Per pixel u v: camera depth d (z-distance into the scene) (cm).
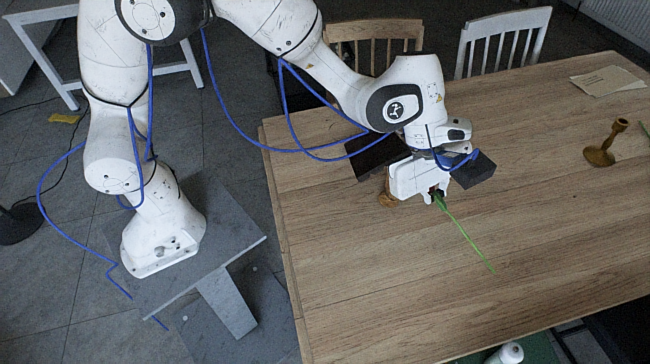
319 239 88.8
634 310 101.7
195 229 92.0
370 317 75.5
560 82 126.9
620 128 92.9
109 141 63.4
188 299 158.6
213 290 113.8
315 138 113.4
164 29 47.4
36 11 204.6
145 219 83.5
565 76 129.2
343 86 72.1
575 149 104.8
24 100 270.4
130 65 57.3
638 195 92.7
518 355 80.7
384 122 63.8
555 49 280.7
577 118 113.7
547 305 75.1
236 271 166.7
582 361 134.1
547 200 93.1
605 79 126.1
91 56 54.9
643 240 83.9
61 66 301.6
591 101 119.1
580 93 122.2
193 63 250.6
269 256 171.1
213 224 97.4
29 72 298.2
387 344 71.7
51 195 203.8
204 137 230.6
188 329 148.6
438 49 288.2
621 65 132.3
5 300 161.9
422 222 90.6
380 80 64.6
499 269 81.1
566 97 121.1
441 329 73.1
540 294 76.8
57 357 144.3
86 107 259.6
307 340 75.8
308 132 115.4
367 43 299.8
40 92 276.6
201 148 223.8
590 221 88.2
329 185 100.2
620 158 101.5
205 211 100.5
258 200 194.1
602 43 283.8
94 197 201.2
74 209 196.1
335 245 87.4
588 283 77.8
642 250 82.2
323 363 70.0
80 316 155.5
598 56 137.0
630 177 96.8
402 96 62.7
